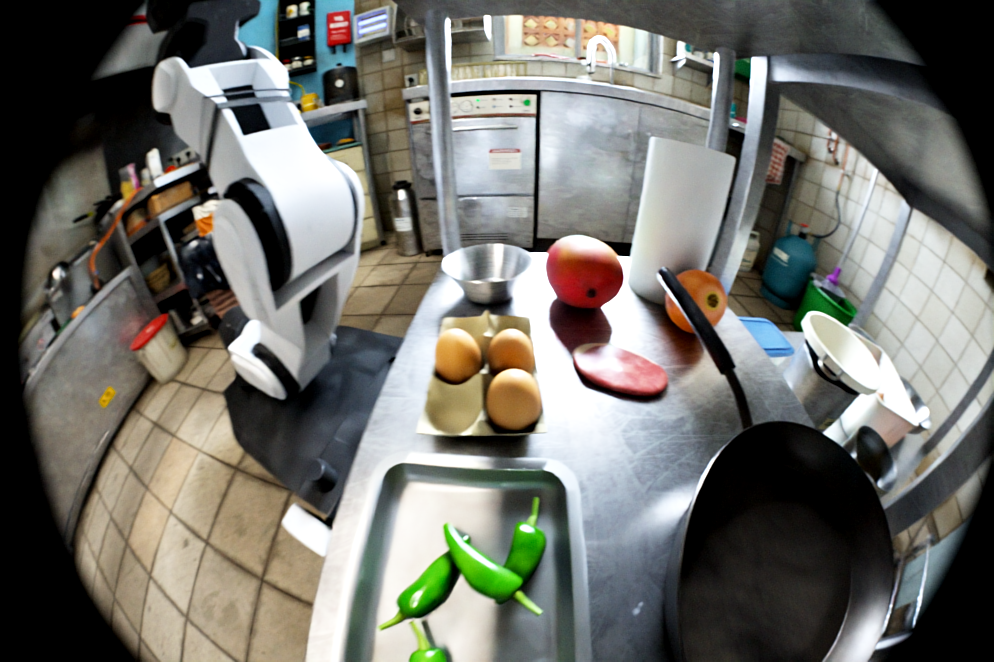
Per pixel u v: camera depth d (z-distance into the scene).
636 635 0.098
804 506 0.130
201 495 0.415
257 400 0.519
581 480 0.188
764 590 0.093
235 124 0.152
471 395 0.227
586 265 0.299
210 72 0.109
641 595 0.119
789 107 0.851
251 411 0.491
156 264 0.759
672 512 0.160
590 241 0.317
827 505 0.121
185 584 0.200
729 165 0.235
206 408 0.651
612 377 0.256
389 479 0.172
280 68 0.191
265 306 0.248
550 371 0.274
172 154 0.662
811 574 0.084
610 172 1.171
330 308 0.423
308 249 0.258
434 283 0.414
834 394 0.220
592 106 0.975
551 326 0.330
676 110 0.924
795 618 0.064
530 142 1.113
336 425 0.491
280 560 0.370
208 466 0.491
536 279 0.420
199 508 0.384
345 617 0.091
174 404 0.628
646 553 0.141
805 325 0.273
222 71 0.124
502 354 0.222
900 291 0.446
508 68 1.173
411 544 0.147
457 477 0.182
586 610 0.104
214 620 0.177
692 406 0.233
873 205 0.519
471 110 1.016
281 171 0.207
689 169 0.250
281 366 0.417
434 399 0.225
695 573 0.120
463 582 0.130
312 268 0.337
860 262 0.684
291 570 0.360
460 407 0.233
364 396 0.527
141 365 0.630
